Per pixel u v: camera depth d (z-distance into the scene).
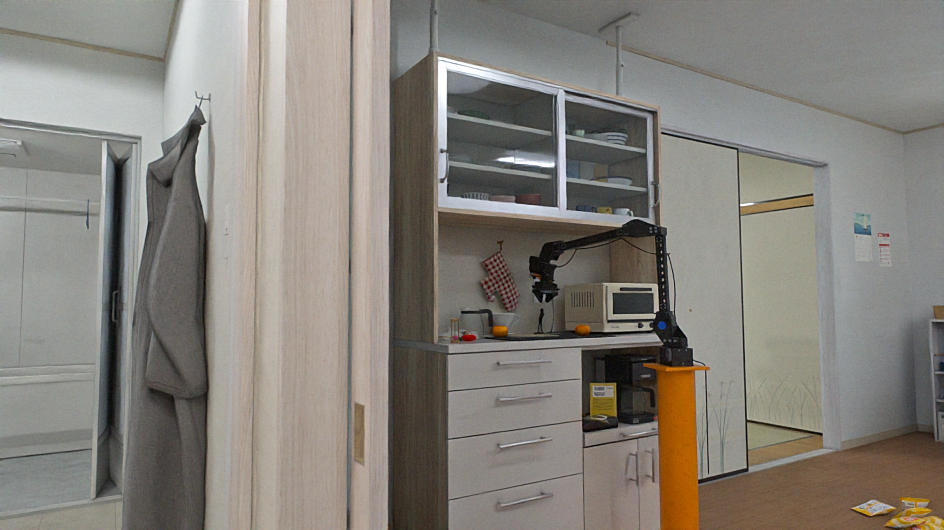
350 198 1.042
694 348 3.396
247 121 1.077
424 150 2.202
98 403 3.144
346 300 0.977
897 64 3.448
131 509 1.478
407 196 2.317
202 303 1.642
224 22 1.515
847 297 4.255
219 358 1.438
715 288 3.524
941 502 3.035
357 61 0.992
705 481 3.384
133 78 3.238
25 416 3.992
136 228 3.257
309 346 0.941
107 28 2.951
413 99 2.295
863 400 4.296
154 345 1.531
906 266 4.755
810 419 4.591
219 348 1.442
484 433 2.072
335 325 0.965
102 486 3.342
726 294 3.575
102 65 3.164
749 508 2.960
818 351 4.553
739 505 3.004
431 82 2.168
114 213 3.568
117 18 2.848
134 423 1.528
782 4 2.743
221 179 1.487
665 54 3.293
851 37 3.091
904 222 4.777
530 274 2.652
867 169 4.506
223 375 1.383
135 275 3.243
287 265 0.930
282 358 0.918
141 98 3.253
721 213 3.591
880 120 4.521
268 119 1.054
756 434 4.598
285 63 0.945
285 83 0.943
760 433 4.632
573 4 2.735
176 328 1.539
